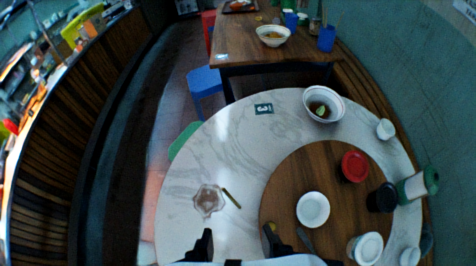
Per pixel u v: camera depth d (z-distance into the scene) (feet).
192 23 9.781
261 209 1.010
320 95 1.559
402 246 0.638
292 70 2.487
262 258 0.928
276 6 3.641
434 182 0.512
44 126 2.199
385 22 2.066
